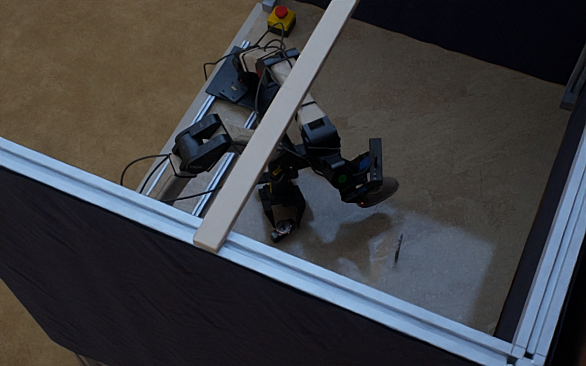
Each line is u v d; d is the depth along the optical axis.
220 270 1.072
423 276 2.094
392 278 2.094
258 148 1.102
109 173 3.153
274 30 2.524
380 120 2.354
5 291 2.906
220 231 1.038
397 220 2.182
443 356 0.975
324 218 2.192
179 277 1.161
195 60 3.436
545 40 2.281
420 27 2.455
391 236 2.157
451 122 2.343
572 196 1.067
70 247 1.289
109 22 3.564
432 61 2.463
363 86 2.421
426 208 2.198
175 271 1.146
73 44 3.504
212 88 2.401
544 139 2.303
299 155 1.951
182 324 1.359
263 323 1.169
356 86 2.422
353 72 2.450
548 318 0.980
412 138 2.318
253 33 2.543
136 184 3.124
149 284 1.259
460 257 2.119
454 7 2.326
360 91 2.412
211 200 2.232
